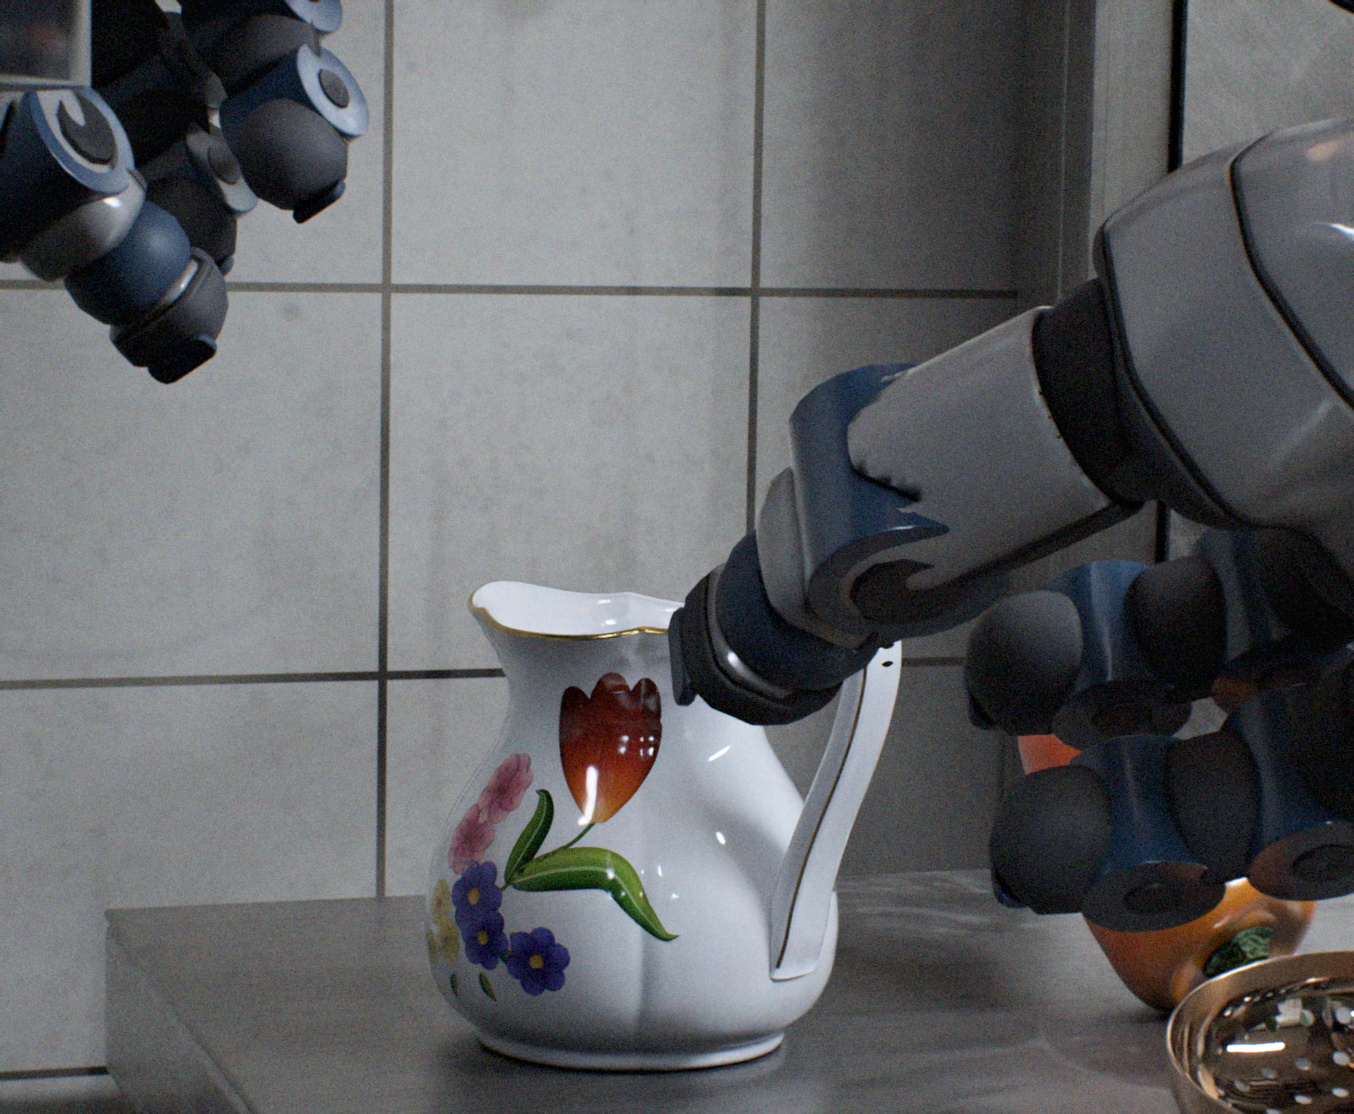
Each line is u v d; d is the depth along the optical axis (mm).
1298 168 412
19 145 621
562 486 912
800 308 927
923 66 931
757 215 921
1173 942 724
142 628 882
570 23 899
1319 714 485
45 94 625
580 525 915
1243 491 418
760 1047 698
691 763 685
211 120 711
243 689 891
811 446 454
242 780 894
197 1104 715
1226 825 491
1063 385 431
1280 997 649
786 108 920
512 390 905
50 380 868
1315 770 484
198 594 885
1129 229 427
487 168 897
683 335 918
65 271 635
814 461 453
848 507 444
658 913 673
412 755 907
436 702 908
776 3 916
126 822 886
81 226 629
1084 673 511
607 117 905
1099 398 428
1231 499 419
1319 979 650
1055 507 436
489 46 894
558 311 907
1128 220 428
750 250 921
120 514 877
